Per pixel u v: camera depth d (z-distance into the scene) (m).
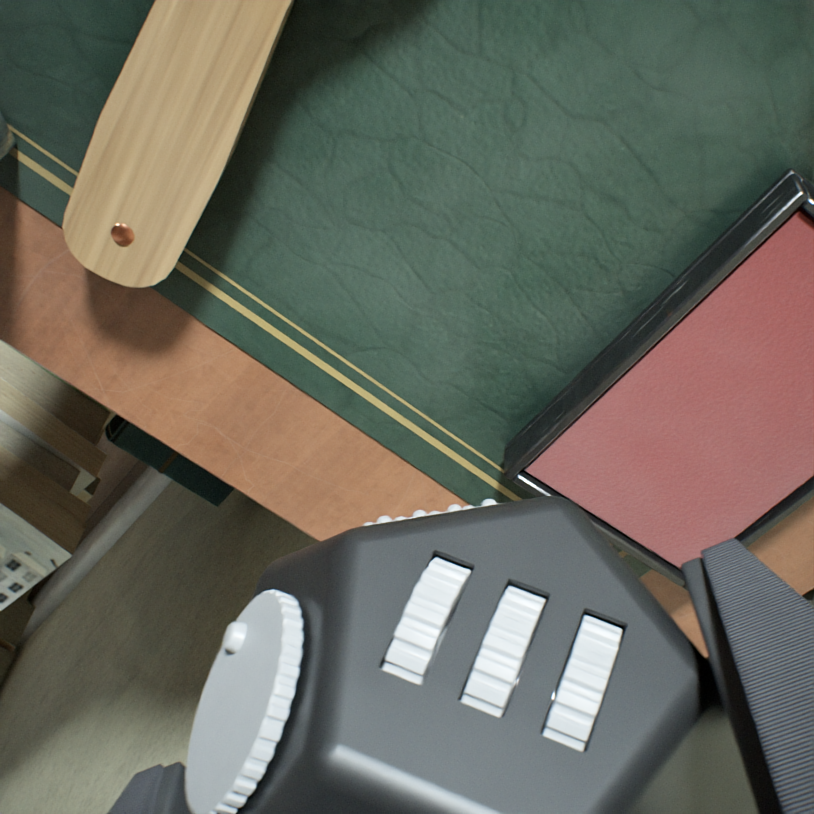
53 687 1.317
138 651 1.089
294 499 0.345
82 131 0.280
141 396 0.328
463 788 0.077
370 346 0.310
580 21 0.253
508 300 0.297
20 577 0.686
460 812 0.076
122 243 0.277
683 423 0.301
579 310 0.297
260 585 0.103
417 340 0.307
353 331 0.307
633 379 0.294
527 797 0.077
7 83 0.275
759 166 0.269
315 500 0.345
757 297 0.277
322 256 0.295
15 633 0.933
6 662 0.920
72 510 0.694
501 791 0.077
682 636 0.087
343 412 0.324
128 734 0.955
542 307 0.297
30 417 0.719
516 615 0.085
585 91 0.263
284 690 0.084
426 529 0.091
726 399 0.295
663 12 0.251
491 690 0.081
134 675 1.050
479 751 0.079
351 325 0.306
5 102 0.277
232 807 0.085
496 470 0.331
